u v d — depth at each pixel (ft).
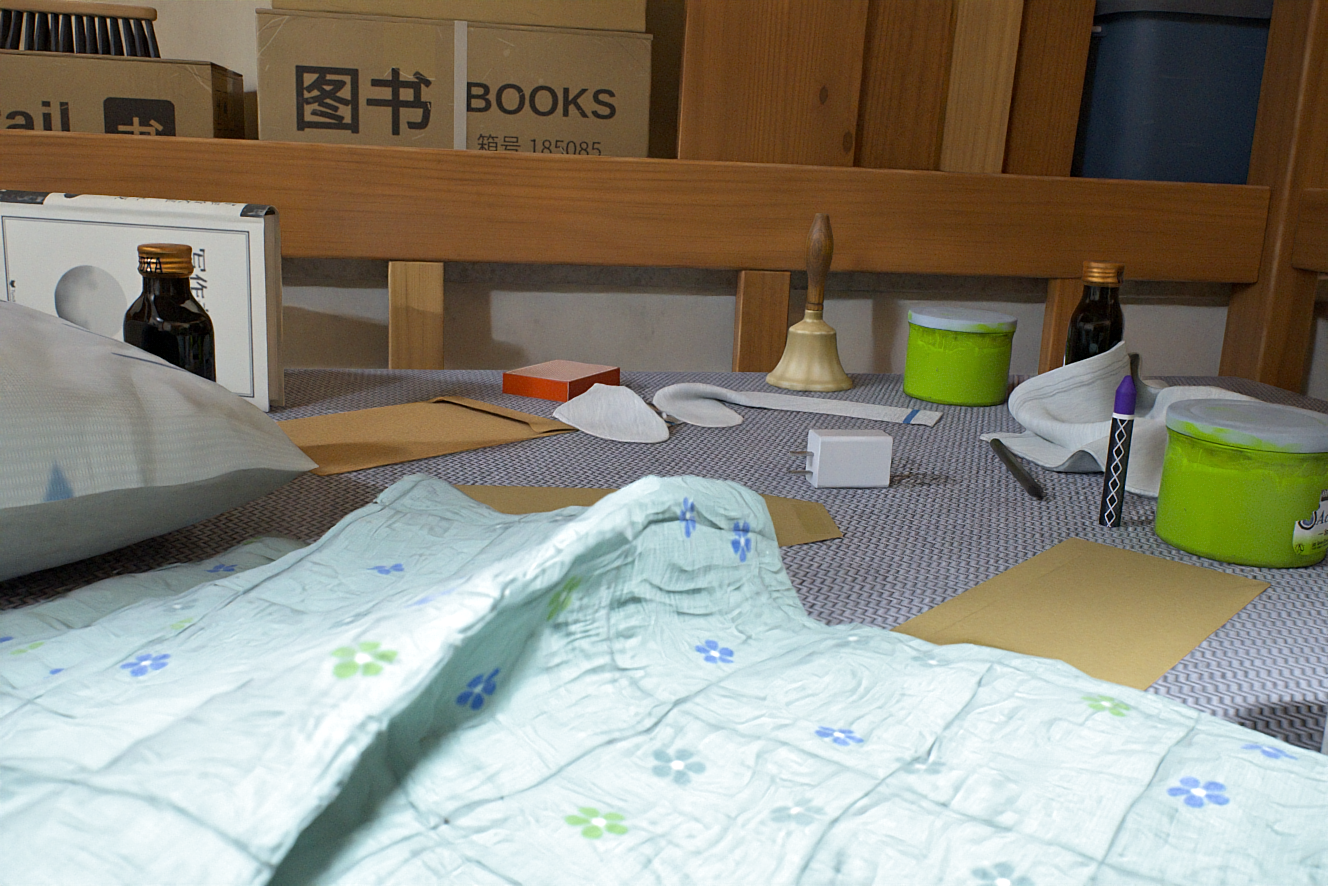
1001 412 3.605
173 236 3.103
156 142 3.665
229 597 1.515
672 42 5.029
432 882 0.926
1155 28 4.539
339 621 1.373
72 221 3.147
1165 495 2.399
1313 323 4.887
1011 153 4.680
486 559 1.573
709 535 1.450
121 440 1.845
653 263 4.051
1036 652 1.814
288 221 3.791
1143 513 2.610
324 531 2.244
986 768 1.177
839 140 4.340
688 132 4.227
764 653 1.431
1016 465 2.842
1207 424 2.280
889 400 3.710
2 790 0.743
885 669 1.378
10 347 1.824
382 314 4.150
